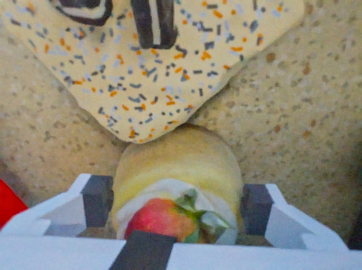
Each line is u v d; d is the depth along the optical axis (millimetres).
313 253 70
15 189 172
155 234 72
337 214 181
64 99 136
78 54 81
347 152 152
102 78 85
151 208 104
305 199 173
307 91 131
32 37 79
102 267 61
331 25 114
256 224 107
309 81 129
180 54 83
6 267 59
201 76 85
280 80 129
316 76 127
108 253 65
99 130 146
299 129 144
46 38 78
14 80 131
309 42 118
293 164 157
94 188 105
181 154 119
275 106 136
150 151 124
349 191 169
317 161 156
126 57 82
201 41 80
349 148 150
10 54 123
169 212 102
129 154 134
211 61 83
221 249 69
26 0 72
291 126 143
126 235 107
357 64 124
